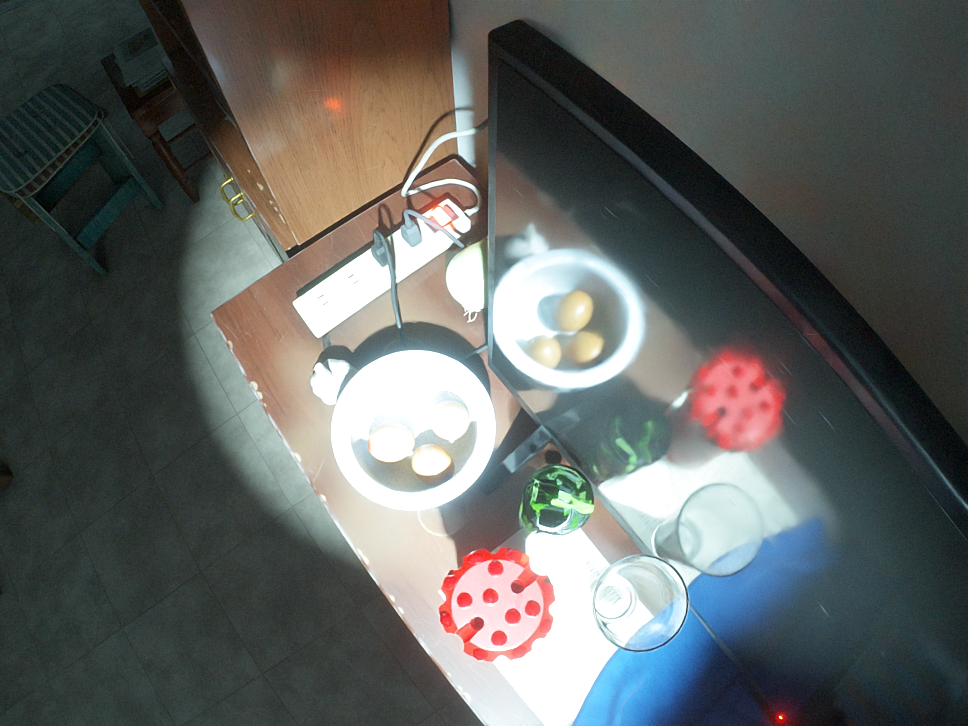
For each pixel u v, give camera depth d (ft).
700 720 1.721
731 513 1.061
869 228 1.188
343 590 4.095
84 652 3.823
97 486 4.400
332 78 2.028
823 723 1.232
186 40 2.005
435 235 2.415
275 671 3.843
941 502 0.528
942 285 1.072
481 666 1.863
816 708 1.219
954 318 1.085
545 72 0.737
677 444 1.101
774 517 0.915
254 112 1.918
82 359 4.889
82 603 3.988
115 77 4.405
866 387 0.563
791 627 1.096
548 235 1.039
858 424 0.603
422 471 1.986
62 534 4.220
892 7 0.818
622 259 0.873
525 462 2.013
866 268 1.267
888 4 0.821
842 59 0.972
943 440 0.526
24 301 5.192
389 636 3.961
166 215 5.524
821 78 1.050
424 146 2.725
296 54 1.827
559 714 1.784
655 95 1.564
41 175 3.796
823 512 0.769
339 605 4.051
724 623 1.498
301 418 2.229
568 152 0.811
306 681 3.819
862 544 0.713
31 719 3.593
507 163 0.995
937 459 0.519
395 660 3.890
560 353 1.365
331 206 2.640
